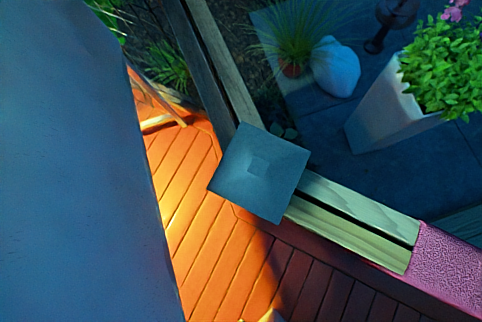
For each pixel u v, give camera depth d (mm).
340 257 1374
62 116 455
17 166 330
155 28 2328
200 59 389
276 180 283
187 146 1582
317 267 1366
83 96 532
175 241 1436
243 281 1366
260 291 1349
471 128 1897
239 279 1369
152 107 1686
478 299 281
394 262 302
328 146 1911
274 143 302
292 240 1408
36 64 427
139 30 2319
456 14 796
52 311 313
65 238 369
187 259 1408
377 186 1816
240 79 376
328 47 1798
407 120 1100
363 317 1295
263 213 284
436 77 904
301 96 2030
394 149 1882
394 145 1890
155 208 689
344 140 1917
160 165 1557
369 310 1310
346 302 1327
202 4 416
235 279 1370
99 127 560
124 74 828
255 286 1356
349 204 322
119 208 523
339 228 315
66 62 520
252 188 281
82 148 477
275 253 1395
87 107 534
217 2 2373
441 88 920
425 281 288
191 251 1418
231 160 297
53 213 361
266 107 1881
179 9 416
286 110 1955
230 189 289
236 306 1335
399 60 1021
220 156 1555
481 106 852
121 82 758
